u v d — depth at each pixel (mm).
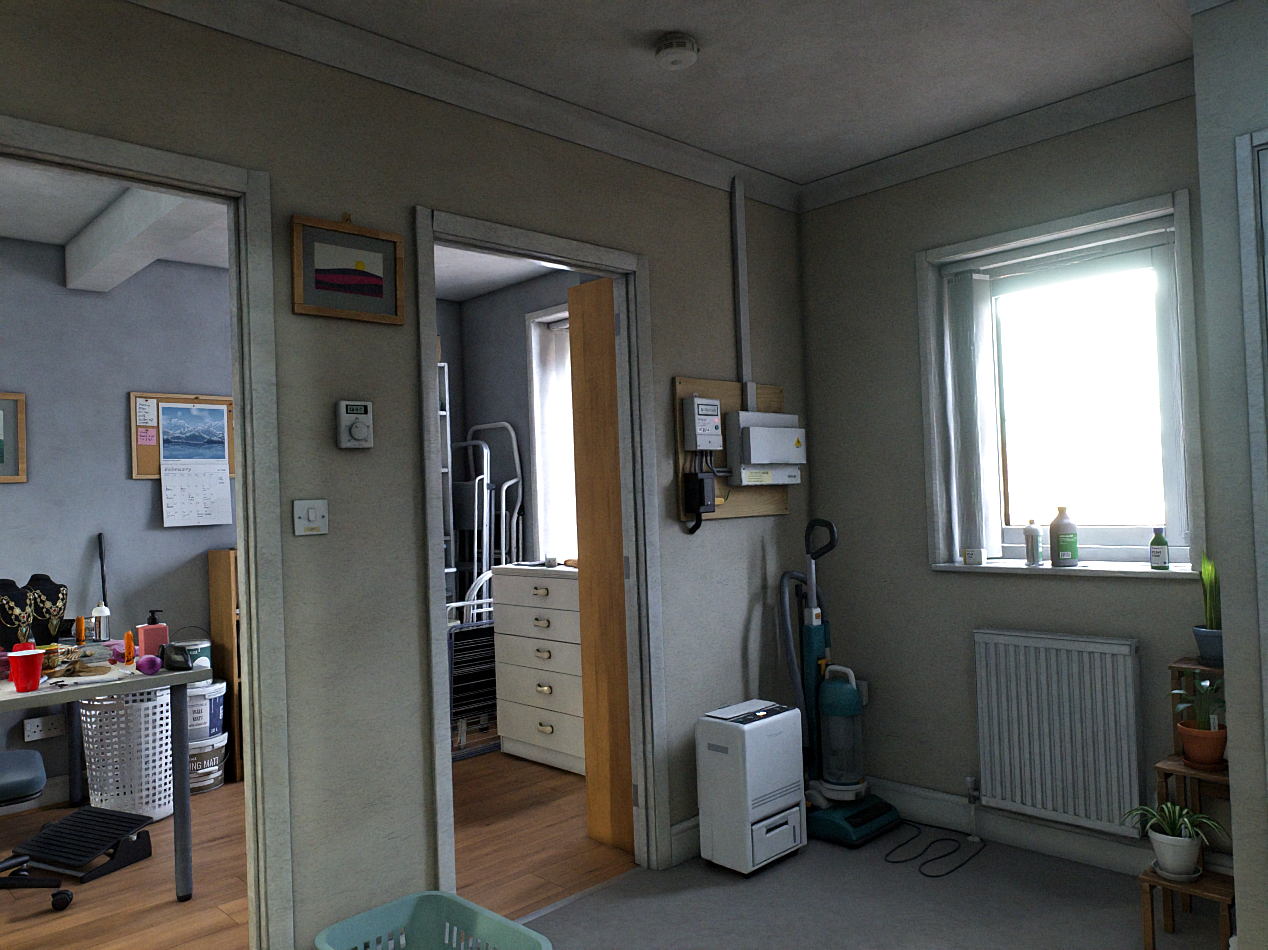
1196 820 2351
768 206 3609
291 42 2266
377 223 2418
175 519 4312
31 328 3972
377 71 2429
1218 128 2215
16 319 3935
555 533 5068
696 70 2620
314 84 2310
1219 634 2559
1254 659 2179
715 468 3260
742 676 3386
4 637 3381
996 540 3292
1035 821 3078
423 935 2346
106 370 4168
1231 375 2204
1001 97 2883
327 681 2273
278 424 2212
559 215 2857
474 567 4935
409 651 2434
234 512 4540
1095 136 2924
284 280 2237
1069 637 2919
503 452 5225
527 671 4320
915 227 3376
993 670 3095
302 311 2244
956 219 3262
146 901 2948
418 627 2456
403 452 2445
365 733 2338
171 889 3034
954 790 3300
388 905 2310
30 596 3490
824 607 3481
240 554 2188
